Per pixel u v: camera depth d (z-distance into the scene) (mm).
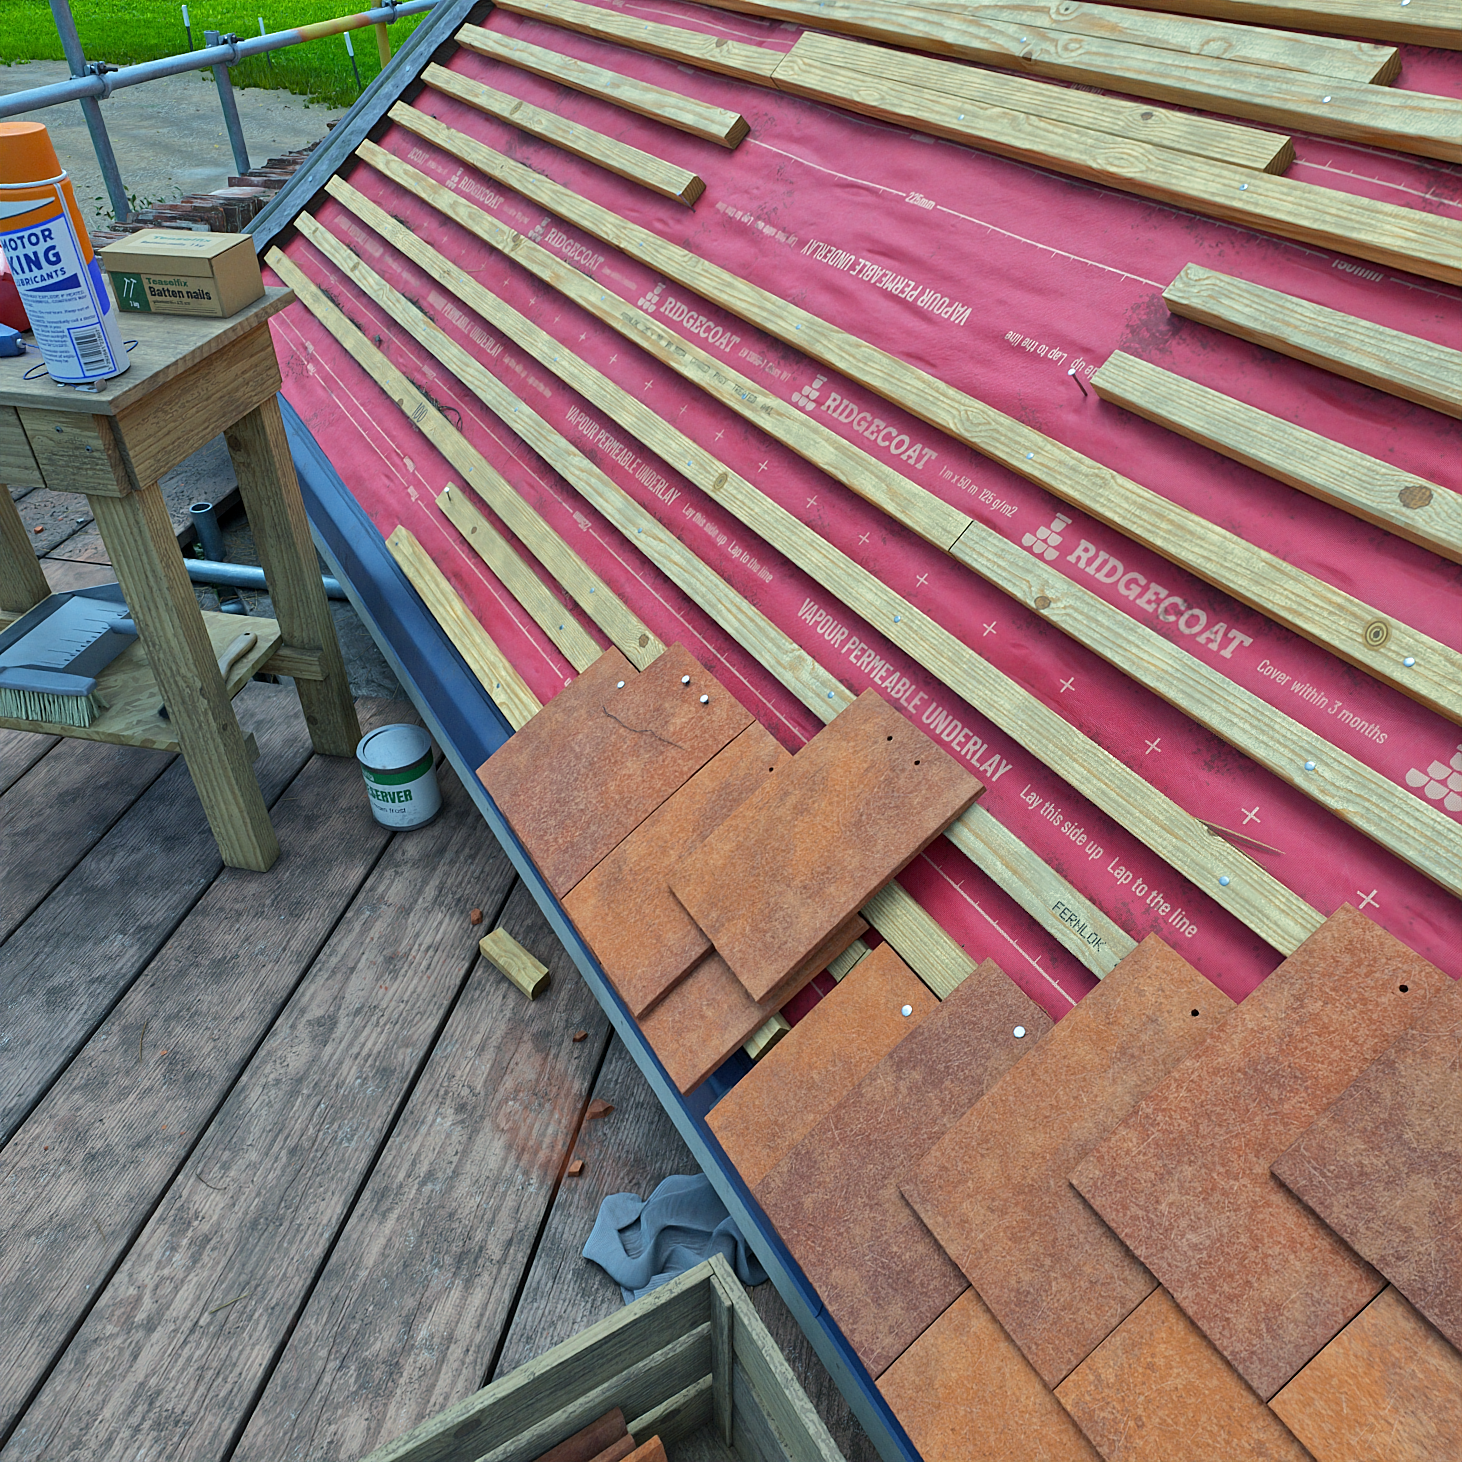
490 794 1285
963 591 1098
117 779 1908
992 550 1064
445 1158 1368
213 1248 1279
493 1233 1296
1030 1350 750
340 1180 1345
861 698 1077
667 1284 950
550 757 1251
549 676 1401
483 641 1454
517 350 1782
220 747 1590
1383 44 1045
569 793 1208
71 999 1549
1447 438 884
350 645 2384
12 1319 1216
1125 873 905
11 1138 1398
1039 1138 807
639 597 1374
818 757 1062
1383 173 998
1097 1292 745
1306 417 966
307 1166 1359
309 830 1815
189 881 1725
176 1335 1205
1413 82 1013
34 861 1755
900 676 1105
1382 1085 698
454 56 2364
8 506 1809
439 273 1972
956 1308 793
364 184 2402
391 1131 1414
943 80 1359
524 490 1611
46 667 1666
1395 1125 684
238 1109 1419
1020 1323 760
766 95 1621
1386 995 732
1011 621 1057
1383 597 866
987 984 897
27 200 1155
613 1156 1372
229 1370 1178
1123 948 857
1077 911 889
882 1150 872
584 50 2029
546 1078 1457
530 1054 1486
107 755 1957
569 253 1800
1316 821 835
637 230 1641
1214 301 1021
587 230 1751
